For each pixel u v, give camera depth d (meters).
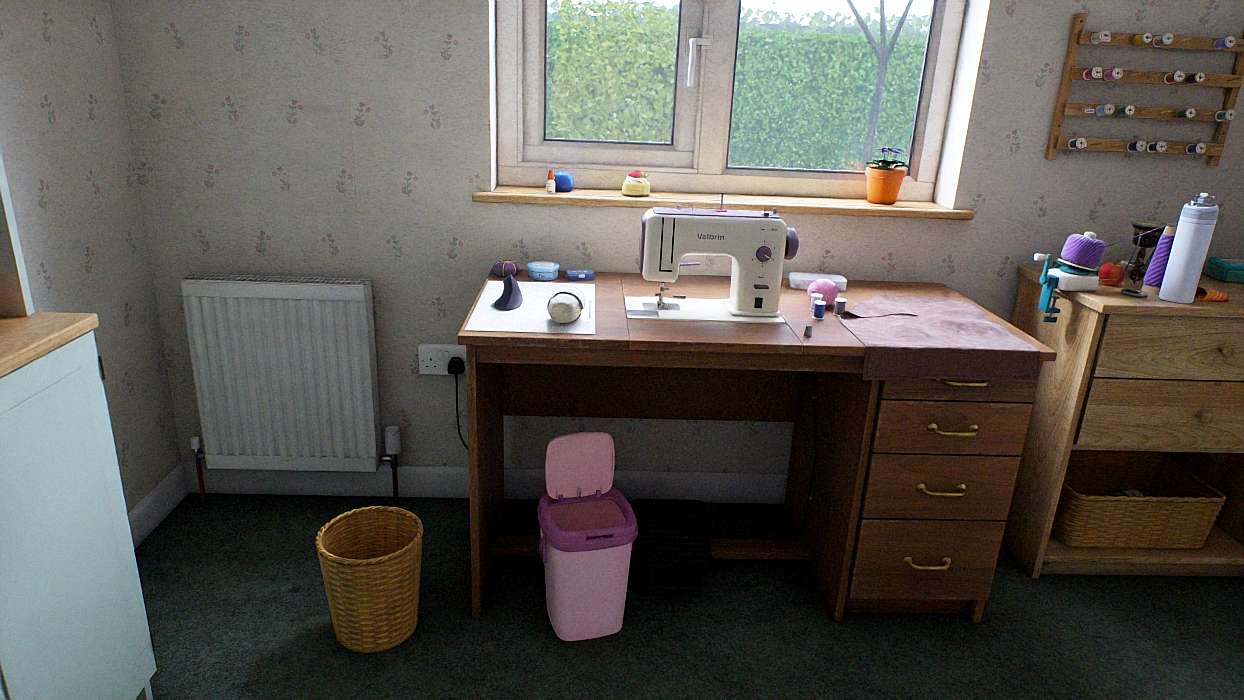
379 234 2.202
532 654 1.820
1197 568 2.222
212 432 2.270
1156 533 2.209
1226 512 2.326
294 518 2.315
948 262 2.289
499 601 1.995
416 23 2.027
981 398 1.774
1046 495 2.130
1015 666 1.850
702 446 2.455
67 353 1.309
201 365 2.202
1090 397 2.000
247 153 2.117
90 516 1.376
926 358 1.709
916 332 1.774
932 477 1.836
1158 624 2.019
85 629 1.371
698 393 2.342
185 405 2.347
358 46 2.040
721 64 2.215
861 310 1.946
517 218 2.201
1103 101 2.155
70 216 1.856
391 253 2.220
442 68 2.065
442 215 2.191
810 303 2.013
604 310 1.876
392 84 2.073
